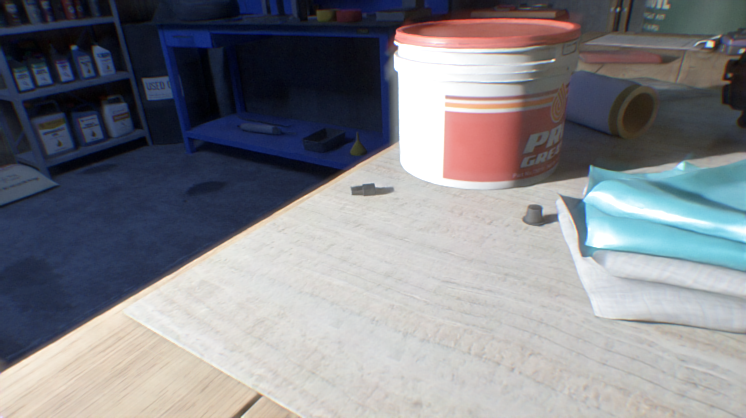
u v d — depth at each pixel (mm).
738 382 238
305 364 264
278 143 2952
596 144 564
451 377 251
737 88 575
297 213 435
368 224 409
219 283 340
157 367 271
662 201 318
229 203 2586
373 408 235
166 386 258
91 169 3181
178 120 3549
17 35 3038
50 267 2071
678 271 282
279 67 3355
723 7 1454
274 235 400
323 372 258
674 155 521
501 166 449
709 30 1499
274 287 332
